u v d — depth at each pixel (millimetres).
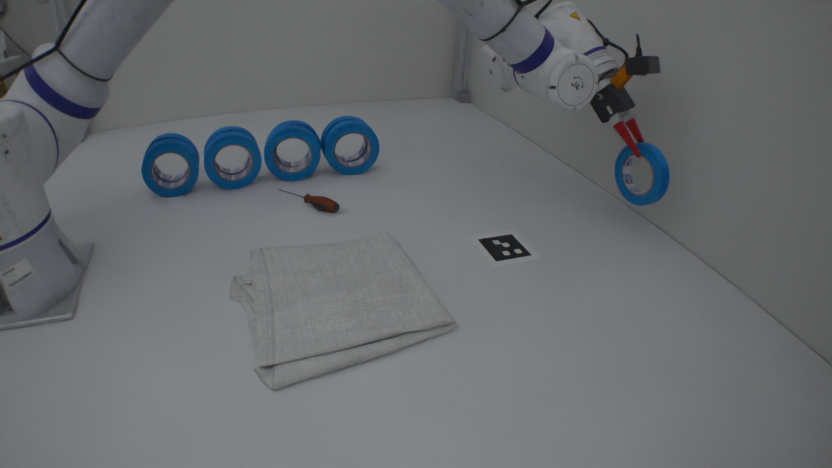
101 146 1133
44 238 568
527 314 665
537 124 1261
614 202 1001
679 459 452
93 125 1218
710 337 630
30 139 538
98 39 586
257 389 519
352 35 1399
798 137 588
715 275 774
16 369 482
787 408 503
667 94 833
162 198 895
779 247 651
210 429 463
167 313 612
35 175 544
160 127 1262
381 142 1211
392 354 585
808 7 527
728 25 663
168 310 618
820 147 556
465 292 701
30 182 530
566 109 723
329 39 1379
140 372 516
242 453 443
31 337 533
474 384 549
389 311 635
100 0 563
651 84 866
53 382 477
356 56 1441
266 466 434
